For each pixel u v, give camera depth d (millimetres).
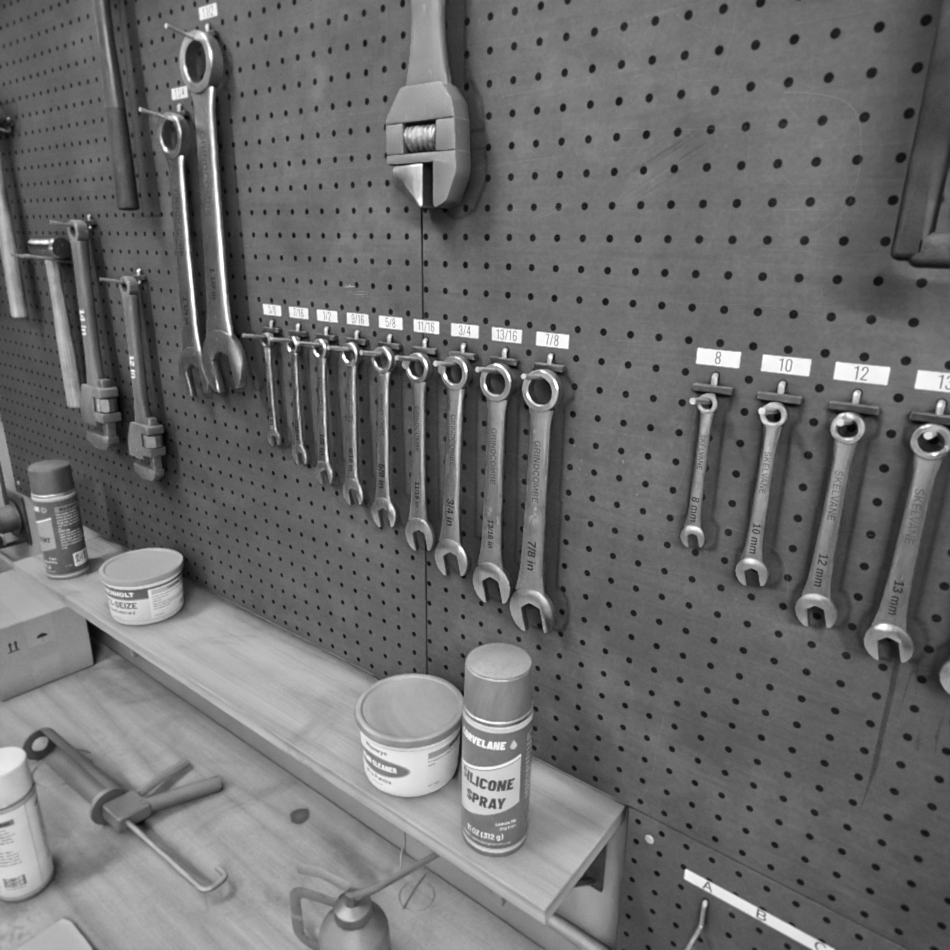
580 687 724
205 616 1122
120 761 1203
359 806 1081
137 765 1194
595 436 642
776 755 610
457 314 705
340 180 757
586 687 720
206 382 958
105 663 1478
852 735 565
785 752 604
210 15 818
